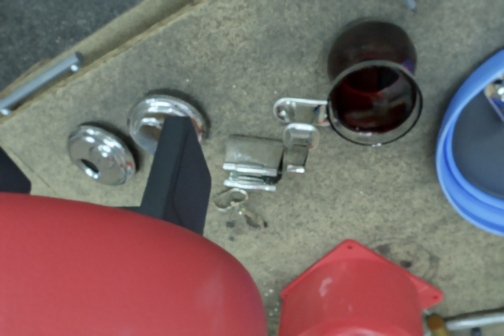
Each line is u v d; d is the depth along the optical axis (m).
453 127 0.351
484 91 0.322
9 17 1.365
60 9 1.320
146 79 0.383
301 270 0.505
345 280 0.451
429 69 0.335
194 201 0.080
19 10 1.345
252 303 0.059
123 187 0.470
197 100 0.387
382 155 0.390
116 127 0.421
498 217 0.389
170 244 0.055
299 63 0.350
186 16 0.342
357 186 0.416
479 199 0.387
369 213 0.435
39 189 0.494
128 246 0.052
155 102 0.370
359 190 0.419
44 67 1.189
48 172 0.475
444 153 0.368
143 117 0.378
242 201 0.445
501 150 0.363
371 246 0.462
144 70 0.377
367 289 0.438
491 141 0.360
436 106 0.353
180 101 0.373
